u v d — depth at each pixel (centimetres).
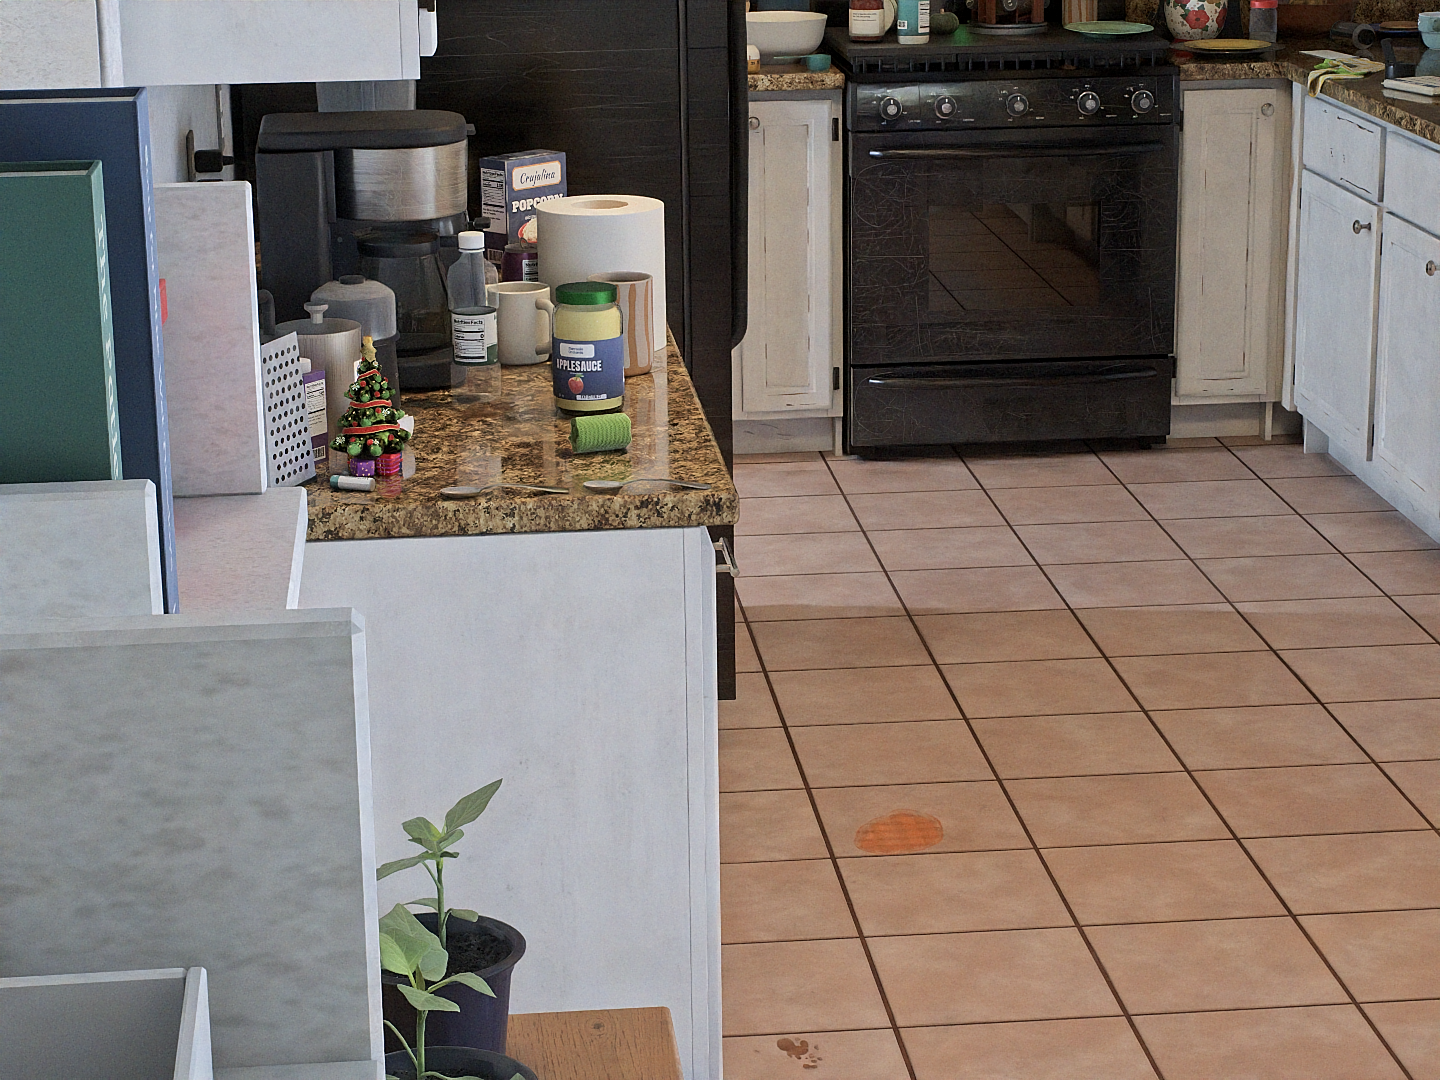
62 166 98.5
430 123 384.7
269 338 342.6
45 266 96.1
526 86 500.4
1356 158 673.0
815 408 731.6
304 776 52.1
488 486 338.6
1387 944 449.0
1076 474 718.6
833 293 726.4
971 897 468.4
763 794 513.2
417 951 177.1
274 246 381.9
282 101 497.2
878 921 459.8
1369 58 721.0
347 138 379.5
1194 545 658.1
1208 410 750.8
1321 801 506.7
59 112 100.7
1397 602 615.7
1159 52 716.8
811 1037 420.5
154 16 319.1
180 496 159.7
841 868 480.6
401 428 351.0
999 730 543.1
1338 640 591.6
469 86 499.5
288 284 383.3
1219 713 550.6
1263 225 730.4
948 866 480.8
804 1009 429.5
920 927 457.3
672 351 411.5
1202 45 733.3
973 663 581.2
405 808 344.3
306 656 51.6
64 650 51.1
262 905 52.6
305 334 358.4
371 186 382.4
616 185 506.0
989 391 725.6
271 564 147.3
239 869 52.4
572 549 338.4
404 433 347.9
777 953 448.6
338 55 322.0
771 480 716.8
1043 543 661.2
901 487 709.0
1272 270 735.4
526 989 351.4
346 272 409.2
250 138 498.2
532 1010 352.2
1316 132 702.4
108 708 51.5
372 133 379.7
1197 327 735.6
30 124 100.7
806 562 649.1
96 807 51.9
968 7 741.2
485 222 415.4
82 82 299.6
